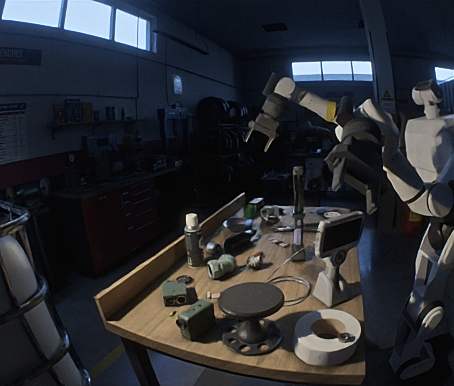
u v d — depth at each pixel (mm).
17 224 536
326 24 5528
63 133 2725
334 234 665
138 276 822
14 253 568
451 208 477
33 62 2150
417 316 805
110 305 690
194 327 605
